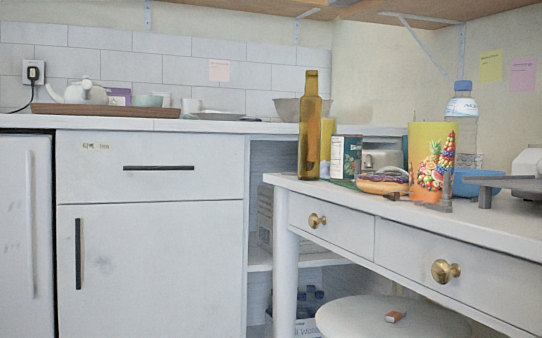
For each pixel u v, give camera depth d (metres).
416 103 1.503
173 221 1.291
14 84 1.575
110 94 1.572
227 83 1.835
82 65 1.648
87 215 1.212
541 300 0.556
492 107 1.230
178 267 1.305
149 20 1.718
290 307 1.261
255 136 1.377
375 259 0.871
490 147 1.236
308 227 1.117
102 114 1.253
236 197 1.350
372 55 1.724
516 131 1.163
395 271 0.814
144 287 1.276
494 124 1.224
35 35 1.588
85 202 1.208
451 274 0.662
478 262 0.646
